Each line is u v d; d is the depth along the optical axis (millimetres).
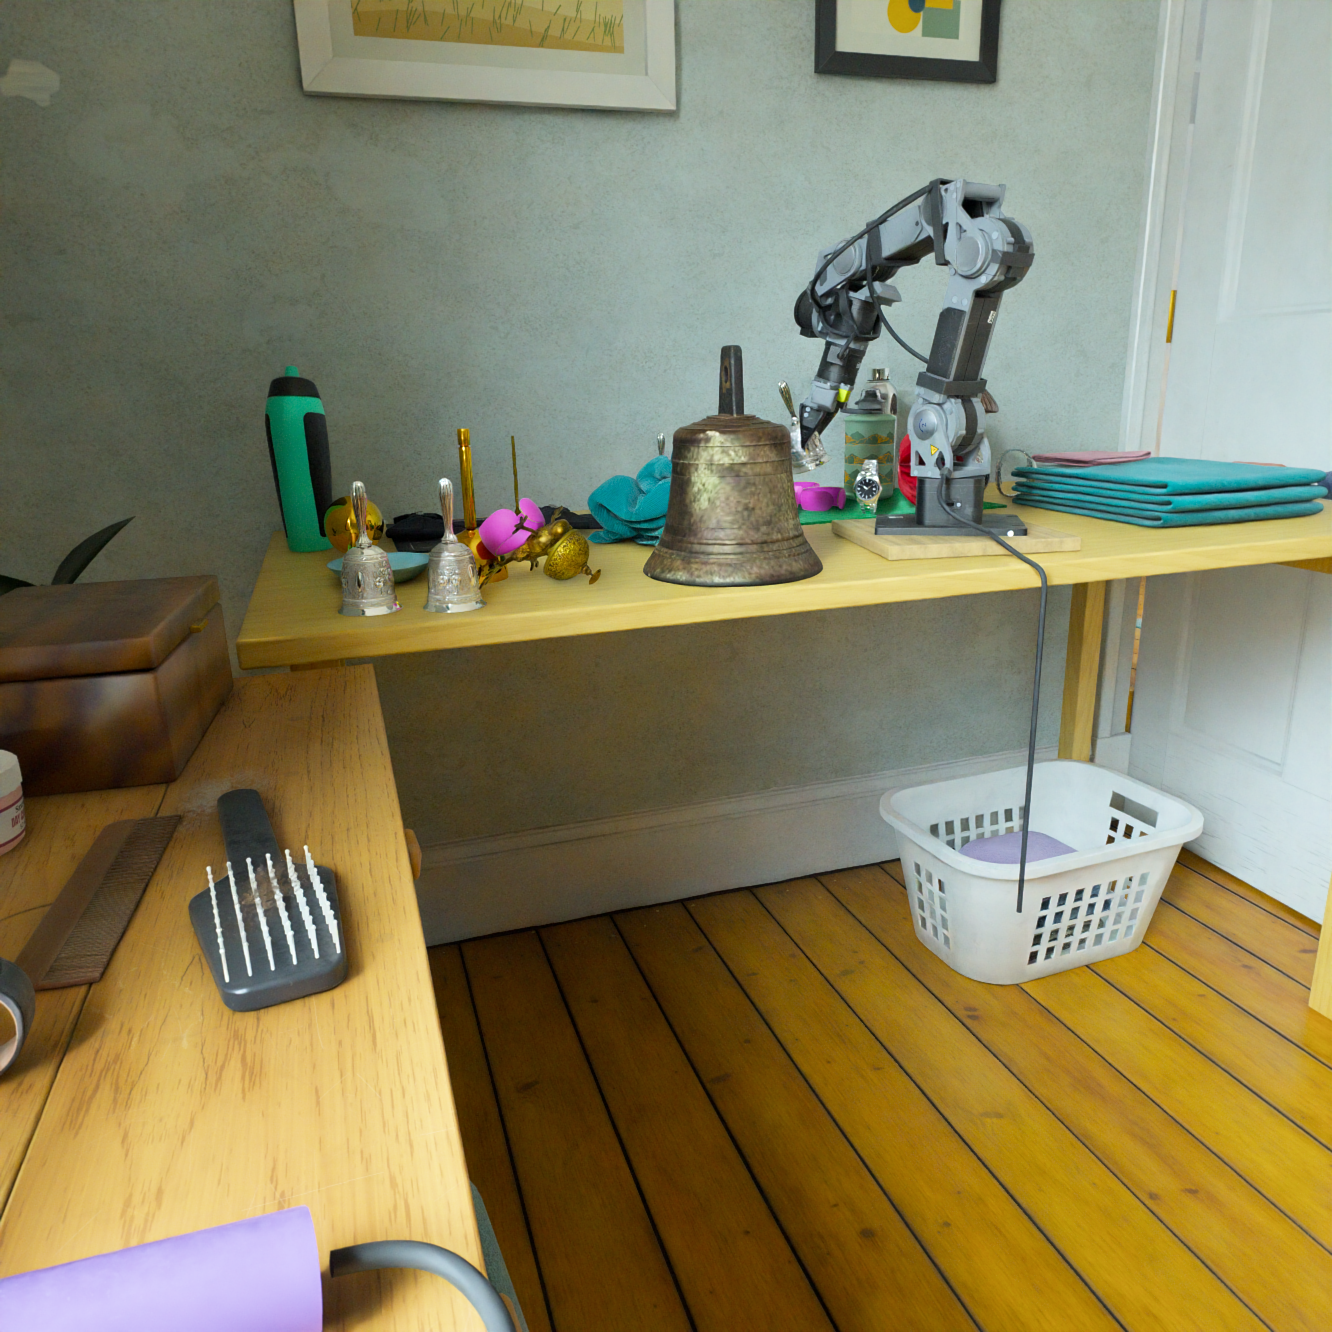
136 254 1448
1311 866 1825
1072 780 1961
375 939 459
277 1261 253
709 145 1653
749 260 1722
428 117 1518
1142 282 1946
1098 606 1995
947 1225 1214
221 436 1542
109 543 1532
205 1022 403
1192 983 1672
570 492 1729
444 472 1657
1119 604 2128
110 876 521
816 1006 1641
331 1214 307
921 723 2076
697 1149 1346
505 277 1609
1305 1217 1210
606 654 1825
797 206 1724
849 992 1676
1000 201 1180
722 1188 1280
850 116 1712
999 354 1914
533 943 1850
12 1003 362
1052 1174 1286
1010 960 1655
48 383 1455
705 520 1065
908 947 1802
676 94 1618
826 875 2068
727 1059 1520
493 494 1690
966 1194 1259
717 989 1695
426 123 1519
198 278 1479
